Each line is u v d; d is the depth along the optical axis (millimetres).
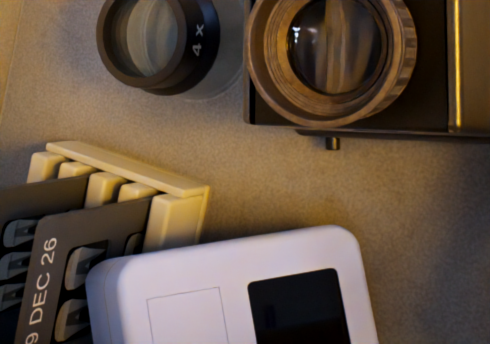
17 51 540
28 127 533
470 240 409
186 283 386
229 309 388
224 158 470
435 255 416
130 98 500
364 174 434
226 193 469
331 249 406
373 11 338
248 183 463
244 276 393
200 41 440
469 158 410
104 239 431
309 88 350
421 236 419
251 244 397
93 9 515
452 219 413
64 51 523
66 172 476
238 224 465
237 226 465
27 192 439
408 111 342
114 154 499
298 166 450
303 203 448
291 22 355
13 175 537
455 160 413
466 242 409
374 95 335
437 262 415
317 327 396
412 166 423
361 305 403
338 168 440
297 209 450
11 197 431
